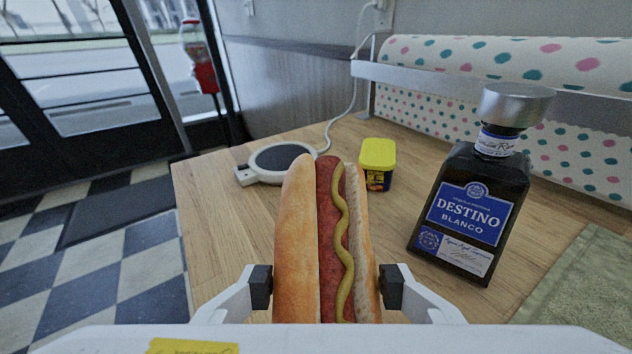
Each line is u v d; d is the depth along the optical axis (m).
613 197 0.287
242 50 1.784
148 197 1.837
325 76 0.966
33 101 1.738
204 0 0.926
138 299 1.158
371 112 0.627
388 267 0.127
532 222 0.292
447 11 0.505
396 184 0.370
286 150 0.439
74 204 1.816
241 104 2.407
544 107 0.150
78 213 1.715
